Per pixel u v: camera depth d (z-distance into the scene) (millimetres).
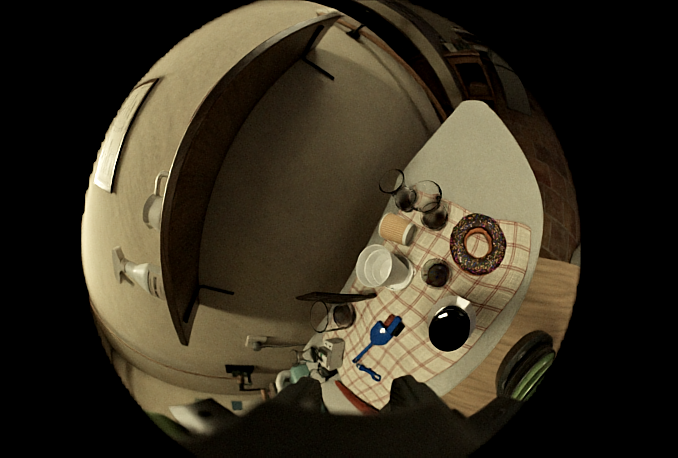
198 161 108
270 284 364
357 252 477
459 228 163
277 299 395
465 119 159
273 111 196
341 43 128
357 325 308
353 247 458
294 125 232
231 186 227
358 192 382
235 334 365
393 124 334
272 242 322
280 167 262
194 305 218
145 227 127
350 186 362
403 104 311
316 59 152
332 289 494
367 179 378
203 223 214
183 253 145
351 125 285
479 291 131
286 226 325
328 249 412
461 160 186
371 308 294
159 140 83
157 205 94
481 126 125
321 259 415
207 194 186
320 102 226
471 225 146
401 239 243
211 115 77
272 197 281
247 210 265
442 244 207
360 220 427
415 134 392
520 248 79
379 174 391
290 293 410
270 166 251
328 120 257
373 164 366
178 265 131
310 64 156
